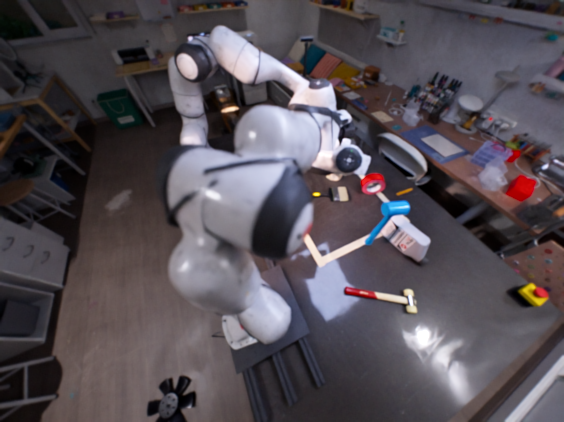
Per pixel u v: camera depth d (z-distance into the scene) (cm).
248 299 31.3
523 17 124.3
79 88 271.9
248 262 28.1
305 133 28.0
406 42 193.2
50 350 132.5
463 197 198.5
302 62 314.2
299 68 283.5
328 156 50.8
